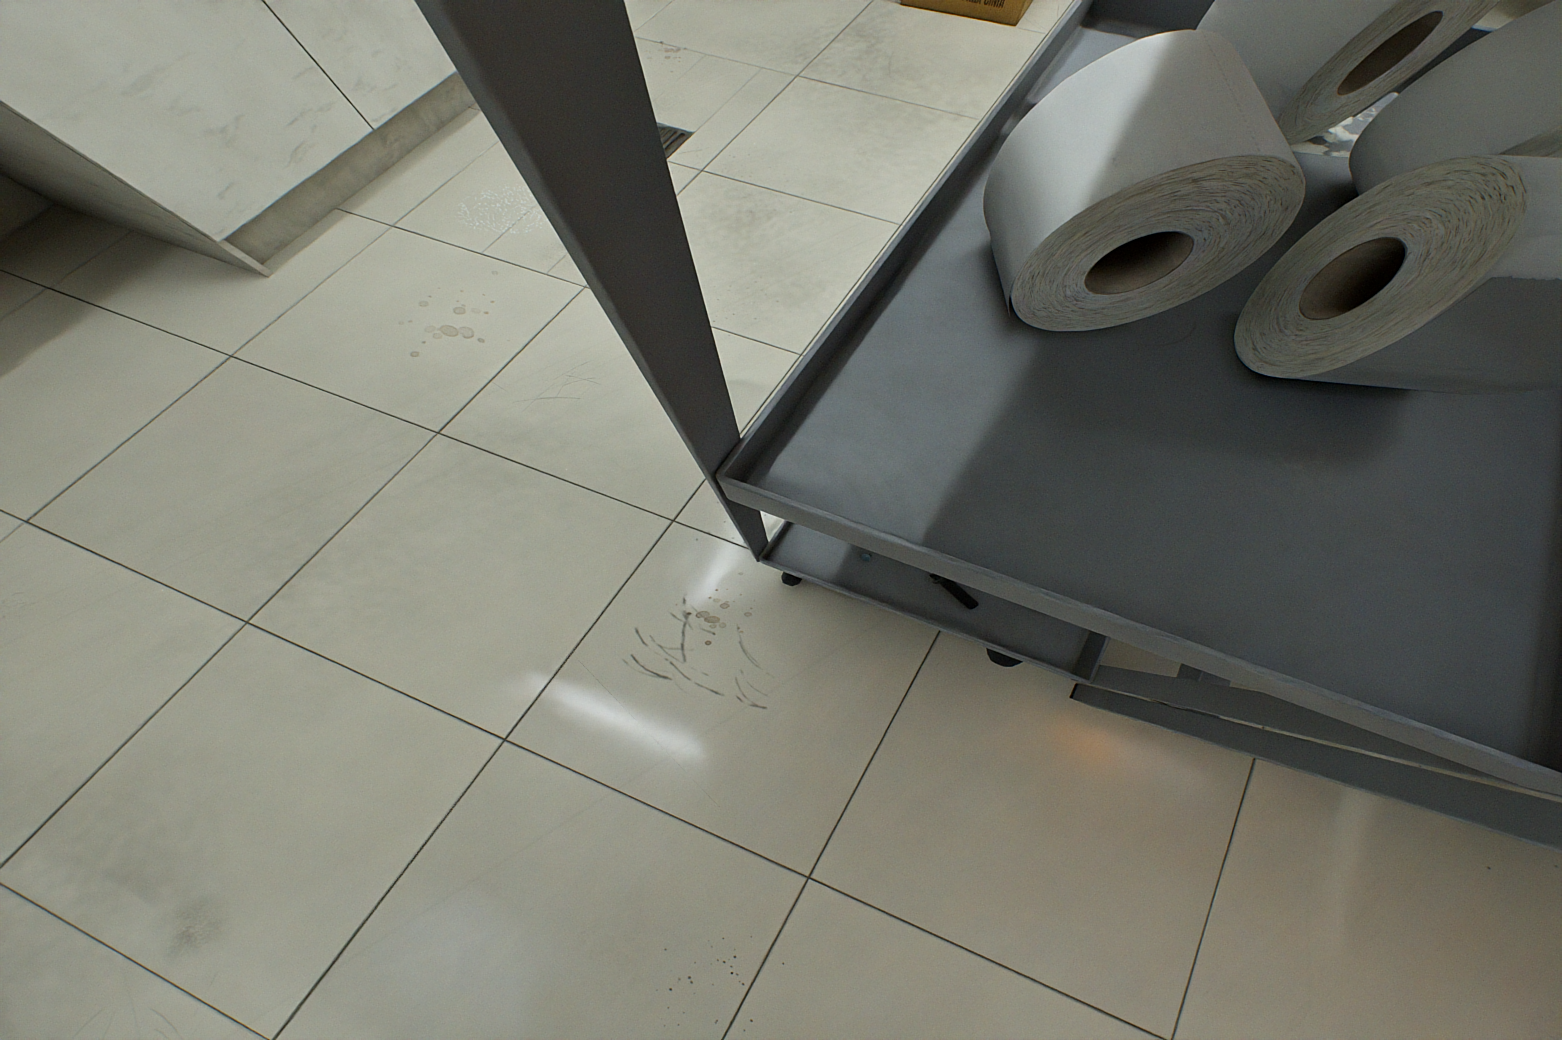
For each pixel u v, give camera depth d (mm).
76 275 888
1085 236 208
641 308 100
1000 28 1134
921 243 301
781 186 961
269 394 802
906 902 566
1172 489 245
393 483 747
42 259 901
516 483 746
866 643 665
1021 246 225
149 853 584
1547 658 217
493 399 798
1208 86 183
